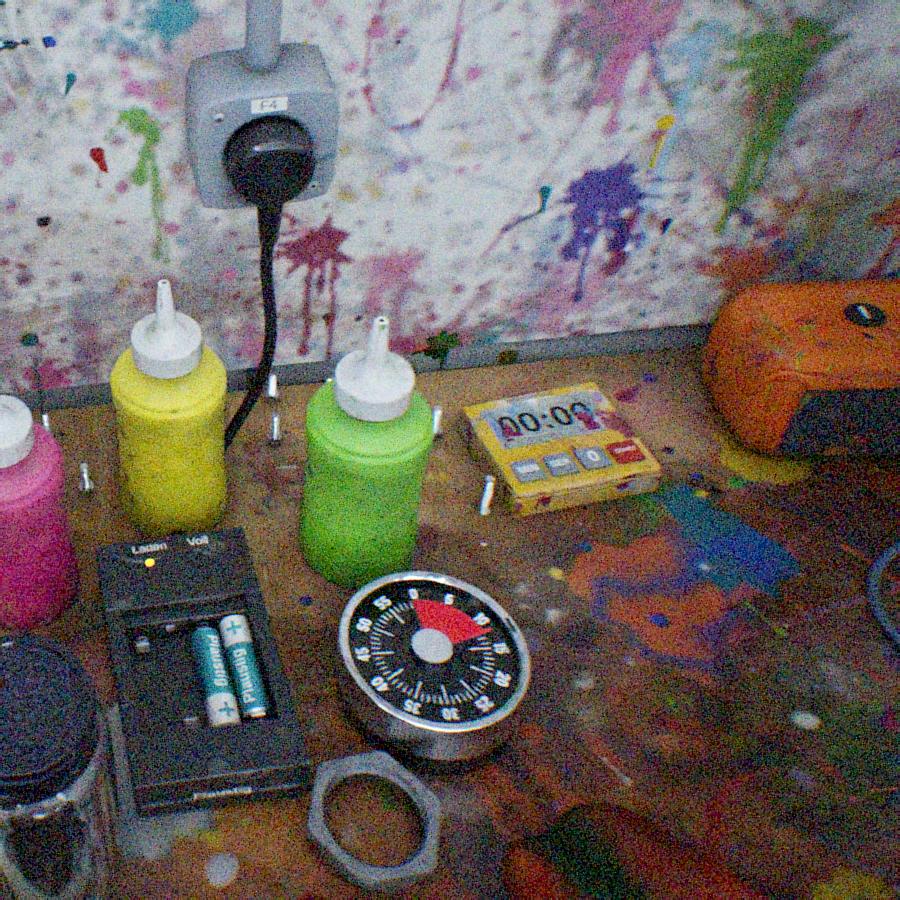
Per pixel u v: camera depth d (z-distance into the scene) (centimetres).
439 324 71.7
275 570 64.1
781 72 61.4
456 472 67.8
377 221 66.0
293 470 68.8
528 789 55.3
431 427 57.2
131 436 61.5
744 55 60.6
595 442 66.3
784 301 65.0
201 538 62.1
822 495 65.2
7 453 55.0
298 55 57.2
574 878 46.9
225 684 56.6
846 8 59.3
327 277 68.6
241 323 70.6
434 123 61.9
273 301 61.9
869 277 71.2
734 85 61.7
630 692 58.2
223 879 53.4
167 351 58.2
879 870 52.5
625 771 55.6
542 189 65.3
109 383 74.3
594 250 68.5
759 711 57.2
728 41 60.0
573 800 54.8
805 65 61.2
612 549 63.7
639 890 45.7
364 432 56.4
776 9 59.0
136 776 53.5
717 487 66.0
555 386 71.8
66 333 70.3
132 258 66.7
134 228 65.2
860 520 64.1
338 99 60.5
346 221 65.9
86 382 73.2
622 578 62.4
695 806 54.4
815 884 52.2
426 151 63.0
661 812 54.3
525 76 60.4
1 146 61.0
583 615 61.1
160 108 60.1
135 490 64.5
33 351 71.1
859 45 60.7
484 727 53.3
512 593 62.2
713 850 53.2
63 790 44.9
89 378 73.0
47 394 74.6
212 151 57.3
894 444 64.6
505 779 55.6
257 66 56.3
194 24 57.1
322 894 52.7
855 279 71.2
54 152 61.5
